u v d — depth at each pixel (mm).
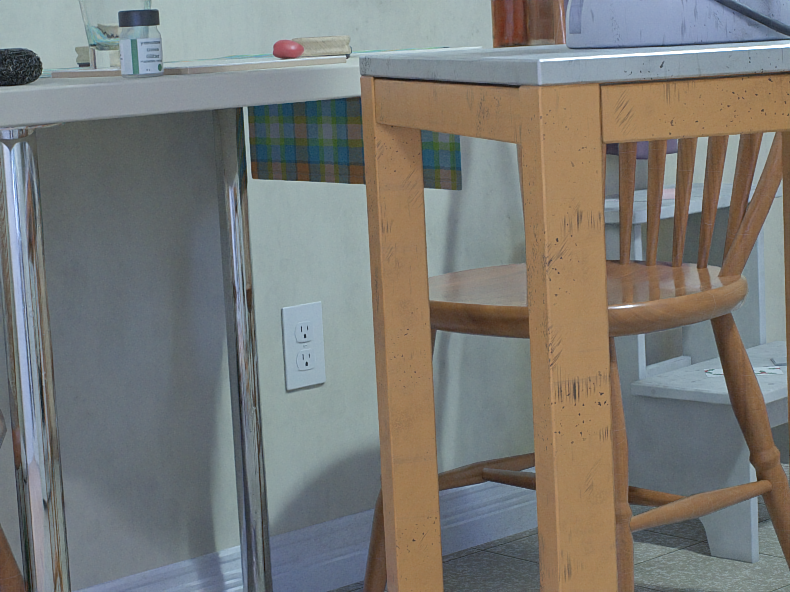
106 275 2488
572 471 1199
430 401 1594
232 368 2526
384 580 2518
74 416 2470
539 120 1167
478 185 2927
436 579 1615
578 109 1171
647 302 2282
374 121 1554
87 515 2494
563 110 1168
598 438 1200
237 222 2495
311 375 2725
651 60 1179
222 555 2638
